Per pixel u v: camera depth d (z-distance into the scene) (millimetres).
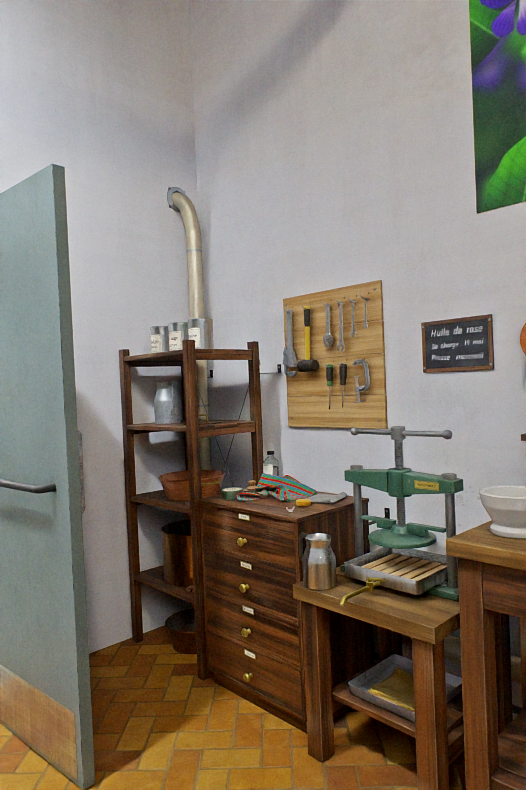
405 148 2417
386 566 2055
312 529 2188
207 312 3442
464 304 2258
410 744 2098
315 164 2779
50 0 2853
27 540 2104
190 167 3430
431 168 2334
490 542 1566
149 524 3196
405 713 1872
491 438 2203
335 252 2714
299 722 2211
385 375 2535
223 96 3248
